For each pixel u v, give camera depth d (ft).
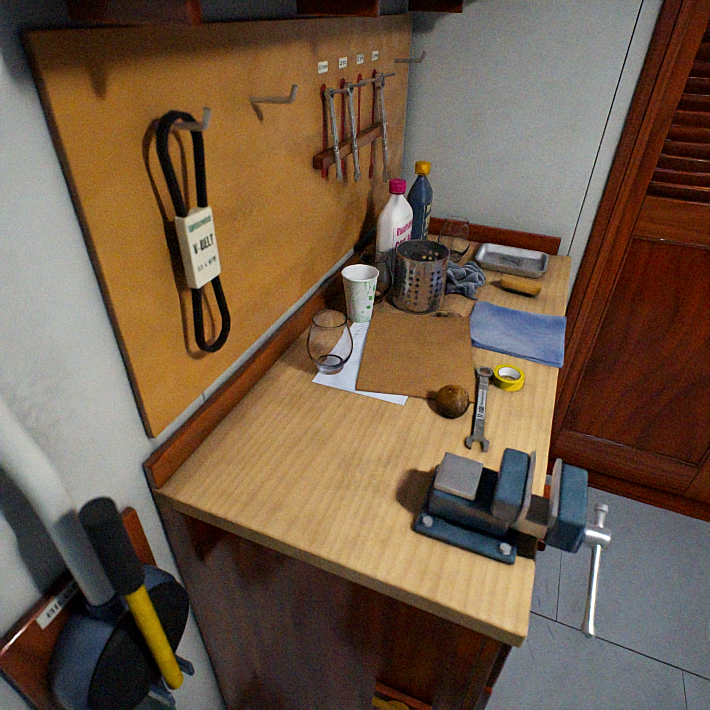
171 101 1.840
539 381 3.066
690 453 5.698
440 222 4.838
